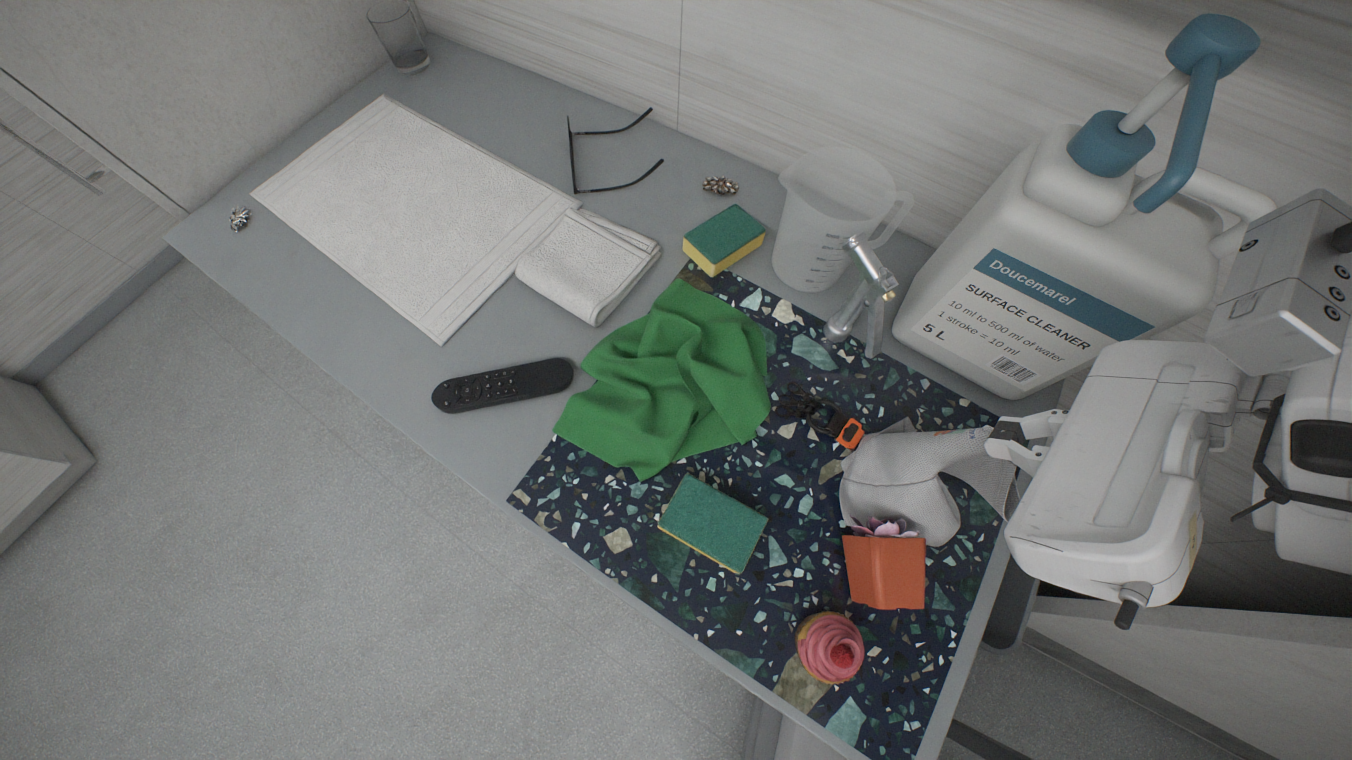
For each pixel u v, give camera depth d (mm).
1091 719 1116
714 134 685
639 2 574
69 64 503
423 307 591
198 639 1235
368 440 1466
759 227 595
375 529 1354
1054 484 262
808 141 604
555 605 1266
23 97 487
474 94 767
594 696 1175
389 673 1201
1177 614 657
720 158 690
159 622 1253
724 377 500
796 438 515
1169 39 335
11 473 1223
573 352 564
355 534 1349
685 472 503
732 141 677
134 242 1634
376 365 564
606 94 741
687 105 669
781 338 564
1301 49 298
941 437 387
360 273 615
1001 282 399
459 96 767
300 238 650
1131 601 208
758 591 454
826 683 398
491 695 1179
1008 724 1120
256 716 1160
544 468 507
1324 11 280
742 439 506
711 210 649
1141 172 413
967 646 429
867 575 412
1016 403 526
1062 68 389
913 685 416
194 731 1145
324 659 1215
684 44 589
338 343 578
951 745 1107
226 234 658
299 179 693
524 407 538
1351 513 165
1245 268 168
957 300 445
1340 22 280
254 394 1539
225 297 1707
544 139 716
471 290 599
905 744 397
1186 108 234
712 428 520
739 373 511
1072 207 332
